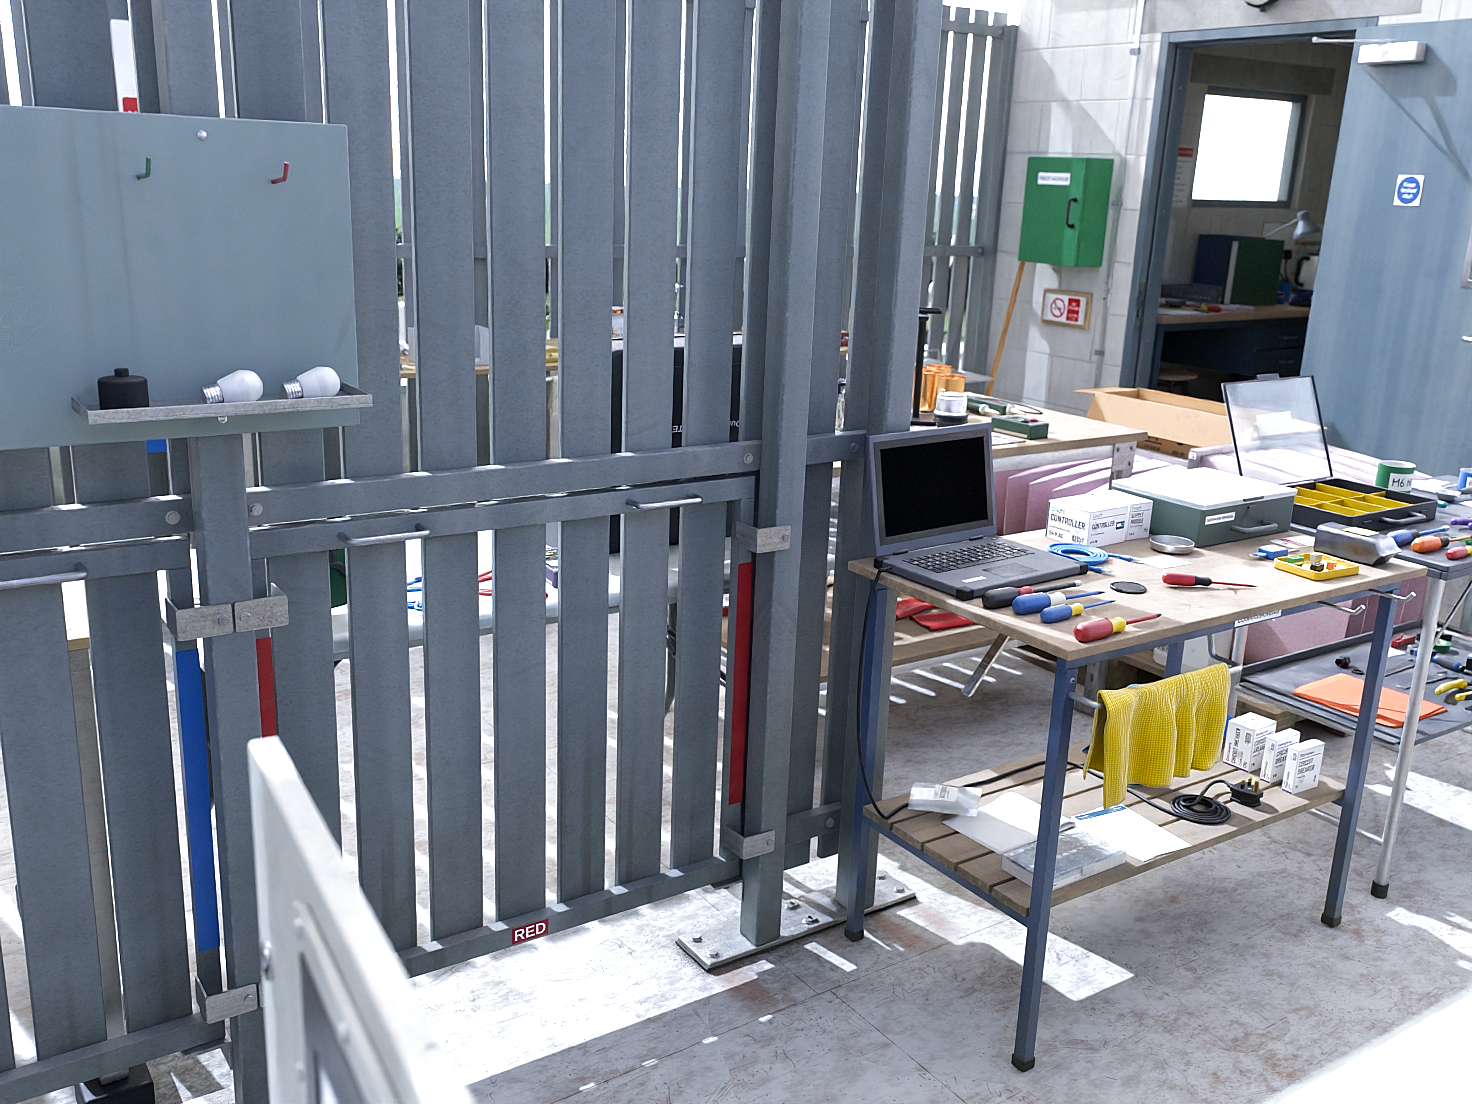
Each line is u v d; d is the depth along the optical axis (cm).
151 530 183.8
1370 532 260.2
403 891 223.8
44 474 177.4
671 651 300.4
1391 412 485.1
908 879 291.4
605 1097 220.1
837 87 232.1
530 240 207.3
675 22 211.9
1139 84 570.8
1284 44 708.2
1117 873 236.8
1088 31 589.3
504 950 259.4
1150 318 592.0
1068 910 281.8
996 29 622.9
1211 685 220.2
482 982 249.2
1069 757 283.3
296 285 178.6
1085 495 272.7
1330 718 296.2
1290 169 744.5
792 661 247.4
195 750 194.9
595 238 213.4
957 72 620.2
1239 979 260.2
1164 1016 247.6
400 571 209.0
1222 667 222.2
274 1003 92.9
